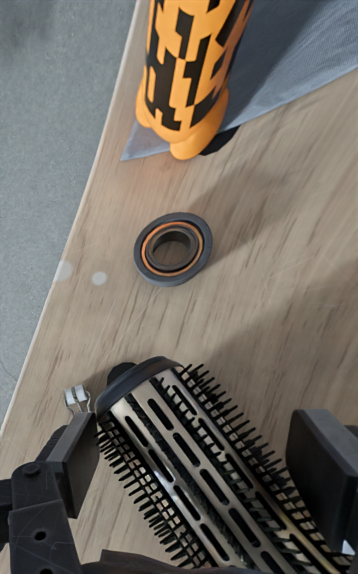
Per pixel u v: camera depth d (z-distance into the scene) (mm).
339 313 141
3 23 1334
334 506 81
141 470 116
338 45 157
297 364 141
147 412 111
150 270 157
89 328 167
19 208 1246
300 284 146
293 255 148
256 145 160
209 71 144
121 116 179
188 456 109
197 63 142
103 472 154
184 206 164
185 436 107
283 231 151
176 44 142
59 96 1258
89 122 1217
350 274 143
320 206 149
